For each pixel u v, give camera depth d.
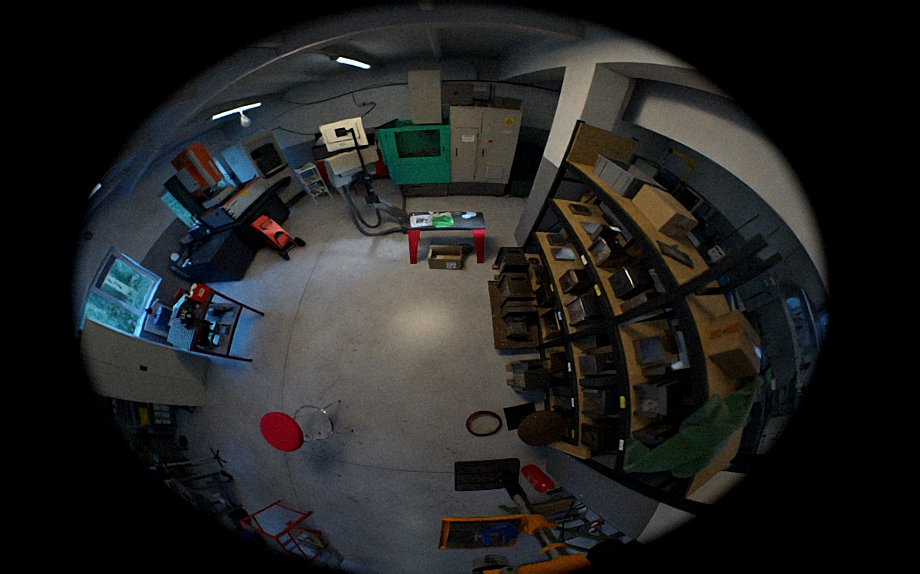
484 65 1.261
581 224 1.243
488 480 1.067
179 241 1.746
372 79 1.470
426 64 1.251
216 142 1.485
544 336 1.786
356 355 1.789
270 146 1.974
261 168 2.128
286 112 1.714
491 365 1.748
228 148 1.416
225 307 1.575
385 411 1.509
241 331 1.858
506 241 2.555
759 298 0.829
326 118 2.168
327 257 2.447
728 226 1.481
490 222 2.761
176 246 1.700
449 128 1.838
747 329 0.242
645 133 1.931
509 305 1.643
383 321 1.981
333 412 1.467
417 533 0.610
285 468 0.993
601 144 0.832
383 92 1.817
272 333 1.872
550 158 1.298
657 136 1.858
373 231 2.685
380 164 3.123
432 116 1.851
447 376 1.698
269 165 2.241
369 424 1.430
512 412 1.491
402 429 1.419
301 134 2.388
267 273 2.338
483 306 2.066
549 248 1.765
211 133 1.181
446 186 2.904
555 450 1.129
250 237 2.289
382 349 1.828
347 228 2.748
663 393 0.491
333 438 1.313
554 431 1.010
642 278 0.796
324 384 1.615
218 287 2.228
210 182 1.363
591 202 2.936
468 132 1.906
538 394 1.580
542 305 1.958
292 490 0.805
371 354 1.799
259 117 1.556
